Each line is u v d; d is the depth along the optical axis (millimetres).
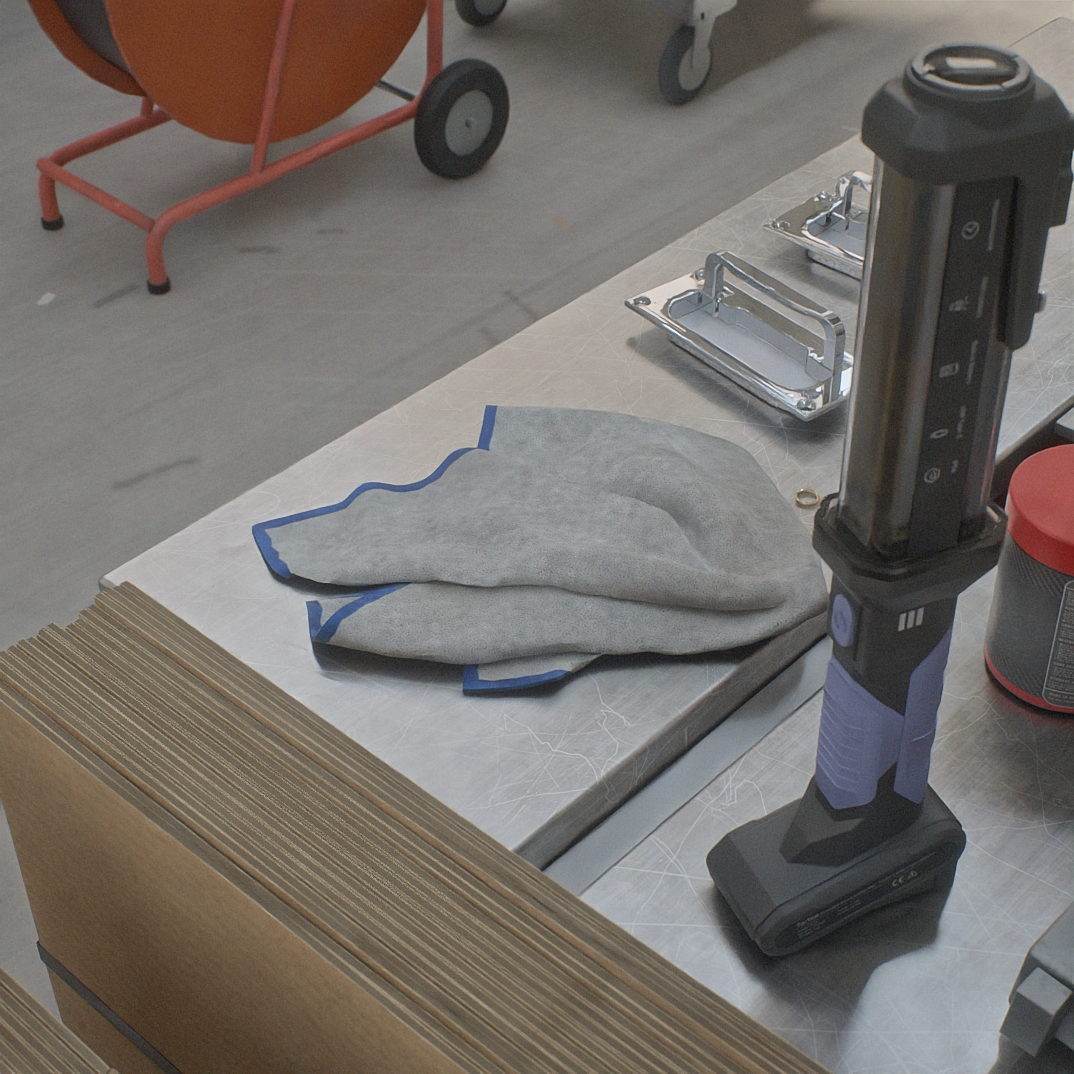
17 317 2545
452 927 630
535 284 2593
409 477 976
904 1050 695
